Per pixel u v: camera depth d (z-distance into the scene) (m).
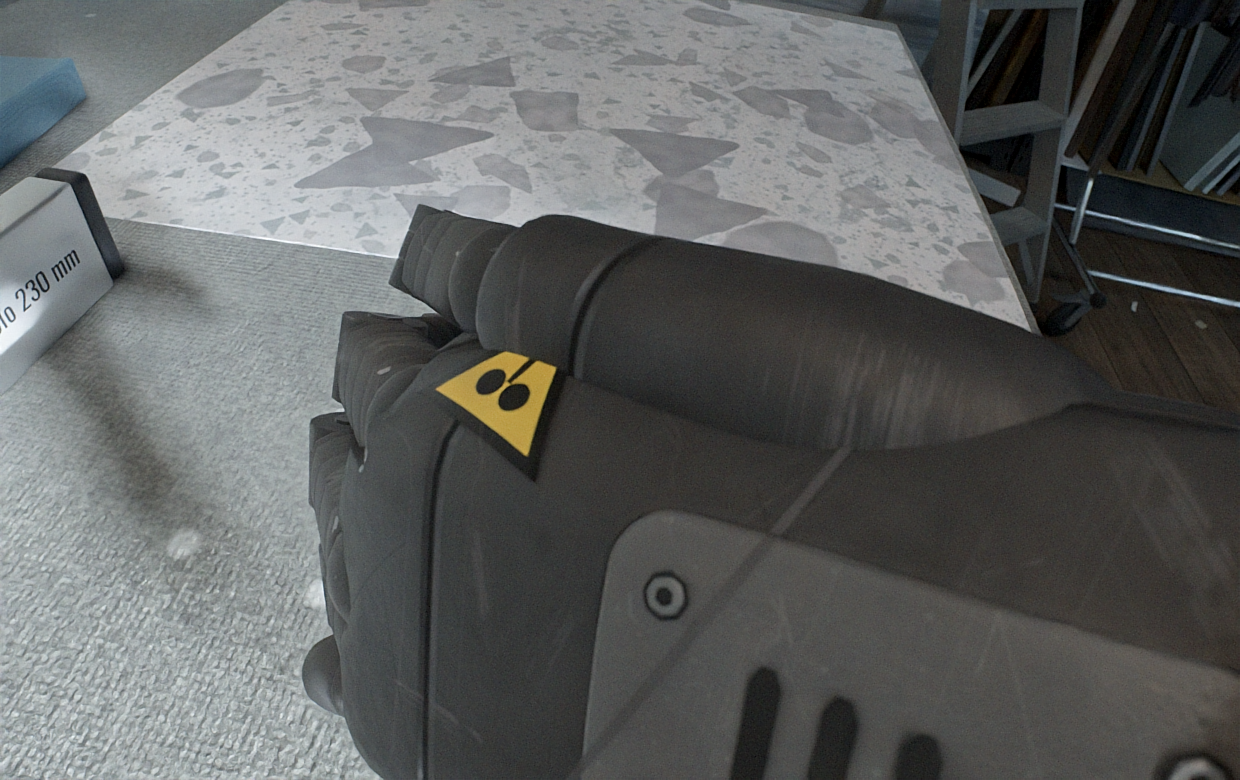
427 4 0.460
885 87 0.444
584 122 0.358
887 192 0.344
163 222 0.268
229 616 0.166
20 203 0.201
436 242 0.081
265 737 0.148
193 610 0.165
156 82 0.352
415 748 0.066
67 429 0.196
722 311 0.055
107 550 0.172
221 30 0.406
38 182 0.210
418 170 0.311
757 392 0.053
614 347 0.058
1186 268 2.058
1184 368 1.699
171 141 0.310
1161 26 1.916
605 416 0.058
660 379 0.056
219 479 0.192
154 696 0.150
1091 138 2.200
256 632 0.164
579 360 0.060
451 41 0.417
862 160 0.365
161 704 0.149
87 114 0.323
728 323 0.055
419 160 0.317
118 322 0.229
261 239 0.267
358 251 0.267
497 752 0.060
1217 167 2.174
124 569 0.170
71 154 0.296
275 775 0.143
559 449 0.057
